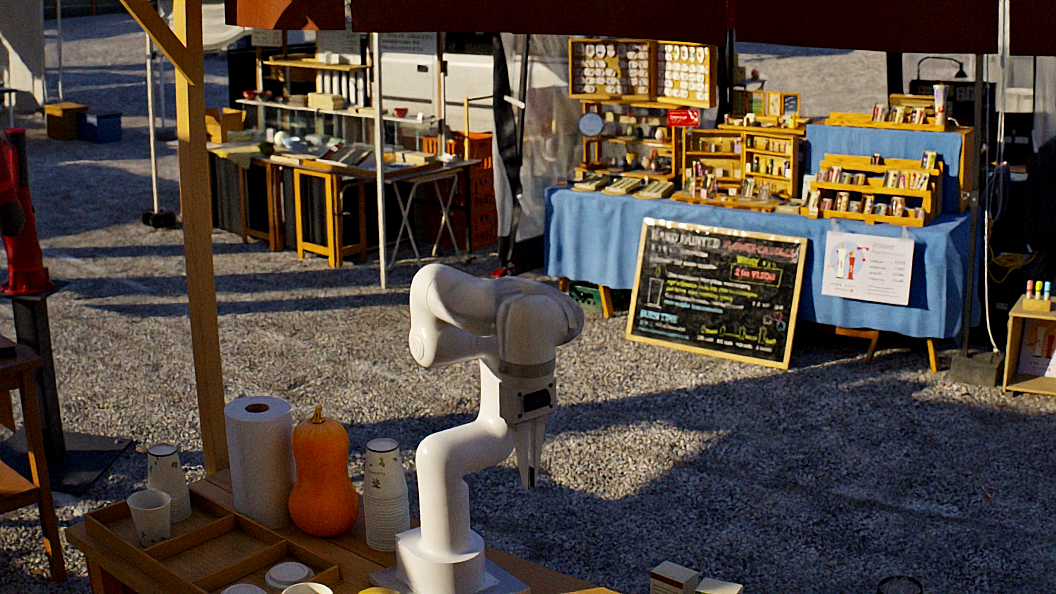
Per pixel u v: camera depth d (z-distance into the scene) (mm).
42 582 2800
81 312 5539
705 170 5647
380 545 1746
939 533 3166
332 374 4820
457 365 4985
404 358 5070
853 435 4024
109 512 1764
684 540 3269
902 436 3976
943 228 4650
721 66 7913
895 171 4949
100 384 4509
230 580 1594
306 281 6372
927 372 4649
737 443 4034
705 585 1426
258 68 8219
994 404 4199
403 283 6387
